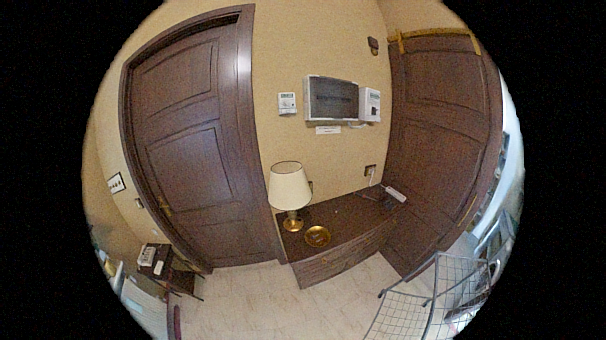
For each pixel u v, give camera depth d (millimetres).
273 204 551
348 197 927
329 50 481
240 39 315
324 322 564
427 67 340
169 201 574
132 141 265
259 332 441
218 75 427
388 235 948
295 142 669
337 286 895
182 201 616
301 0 240
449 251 716
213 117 521
